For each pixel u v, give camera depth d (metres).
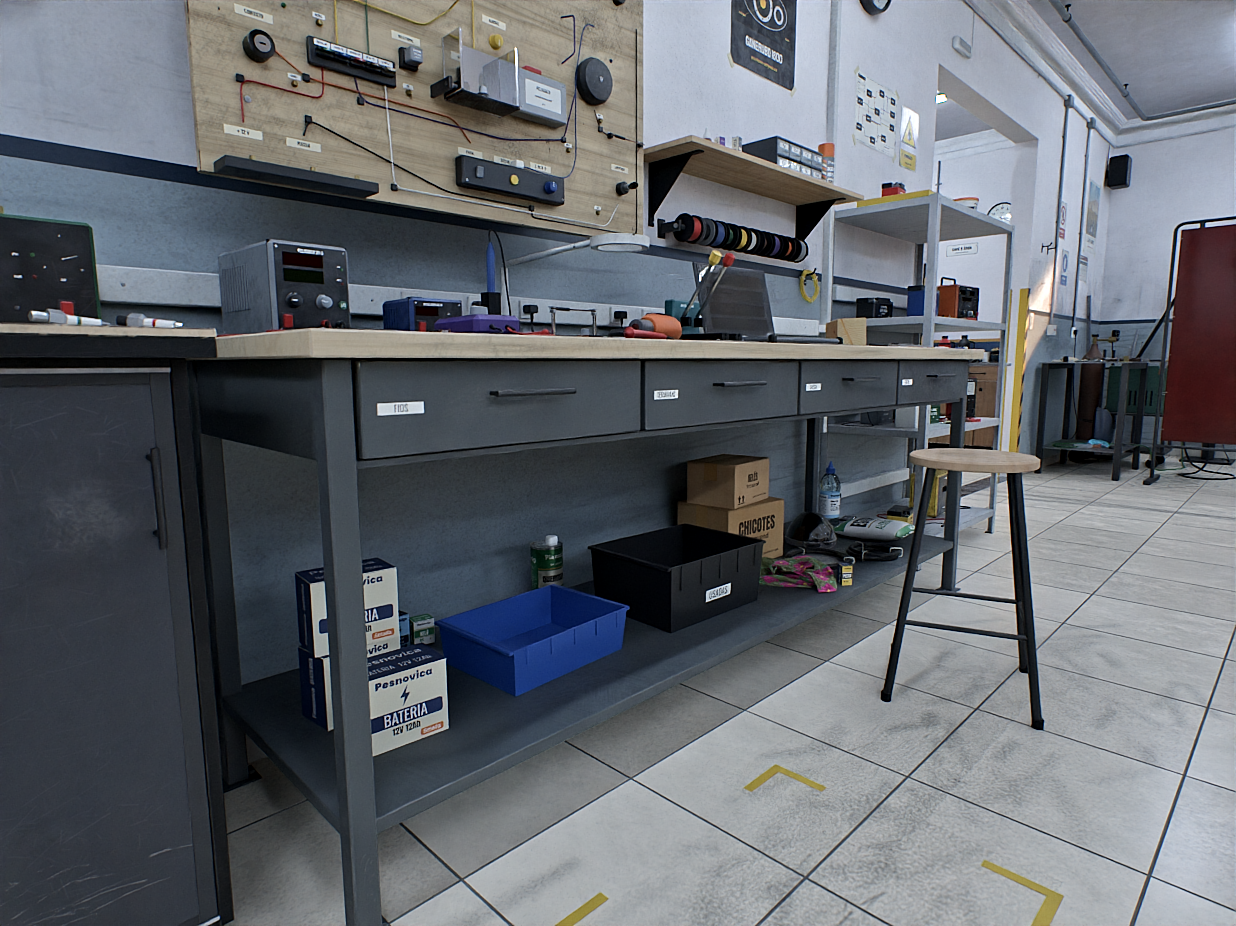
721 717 1.721
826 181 2.754
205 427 1.324
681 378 1.419
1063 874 1.189
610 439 1.313
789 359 1.749
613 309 2.119
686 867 1.209
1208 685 1.879
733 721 1.701
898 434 2.913
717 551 2.077
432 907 1.123
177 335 0.829
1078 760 1.528
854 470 3.424
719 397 1.514
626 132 1.814
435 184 1.449
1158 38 4.736
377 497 1.688
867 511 3.514
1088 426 6.013
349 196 1.332
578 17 1.671
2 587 0.788
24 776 0.817
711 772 1.489
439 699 1.274
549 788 1.436
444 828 1.313
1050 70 4.962
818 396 1.810
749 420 1.627
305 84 1.254
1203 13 4.398
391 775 1.145
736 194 2.568
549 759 1.541
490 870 1.204
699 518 2.306
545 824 1.324
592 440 1.280
